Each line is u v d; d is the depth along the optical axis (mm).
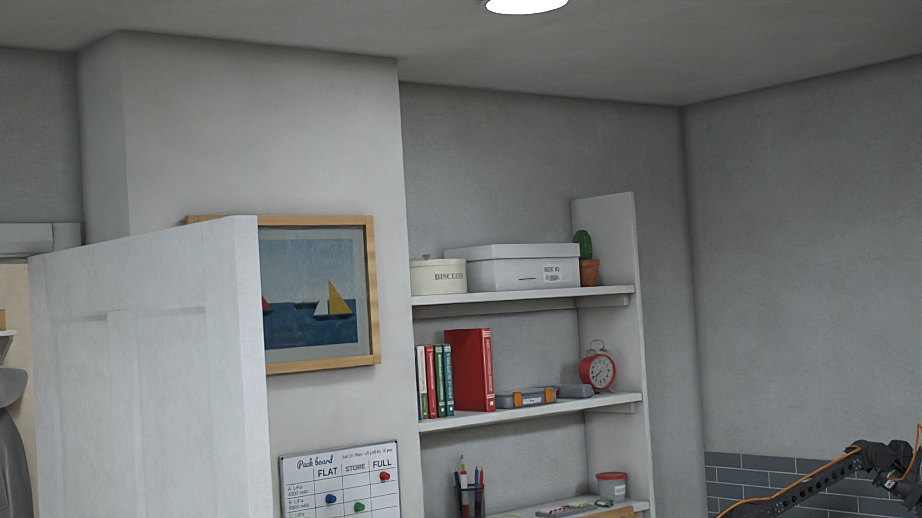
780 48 2967
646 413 3265
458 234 3196
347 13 2358
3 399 4646
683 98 3646
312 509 2569
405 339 2766
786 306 3515
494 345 3250
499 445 3237
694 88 3477
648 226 3675
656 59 3011
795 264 3487
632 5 2433
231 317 1767
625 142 3635
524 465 3290
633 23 2595
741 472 3656
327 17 2380
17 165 2465
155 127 2407
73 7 2191
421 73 3008
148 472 2037
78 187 2544
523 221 3348
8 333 4588
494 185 3288
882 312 3270
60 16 2249
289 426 2557
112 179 2420
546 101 3435
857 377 3336
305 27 2452
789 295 3506
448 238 3173
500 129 3316
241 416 1750
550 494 3344
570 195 3471
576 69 3079
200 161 2466
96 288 2172
